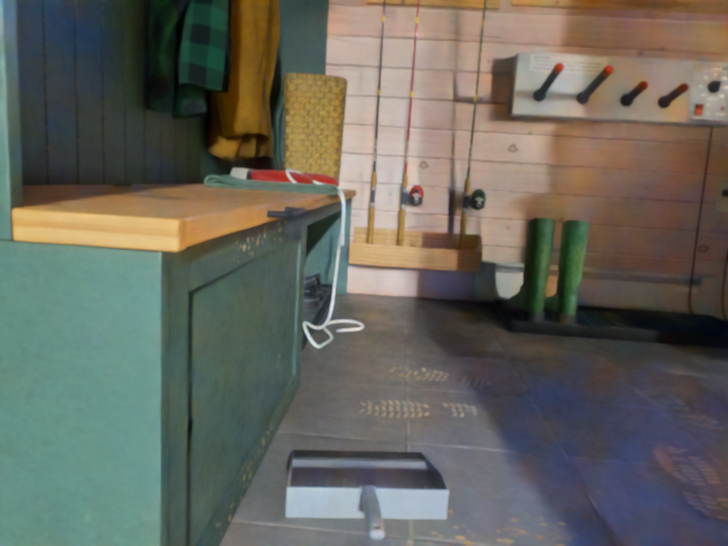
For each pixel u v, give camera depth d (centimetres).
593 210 245.2
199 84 135.4
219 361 74.5
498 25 235.9
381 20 238.5
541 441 117.4
